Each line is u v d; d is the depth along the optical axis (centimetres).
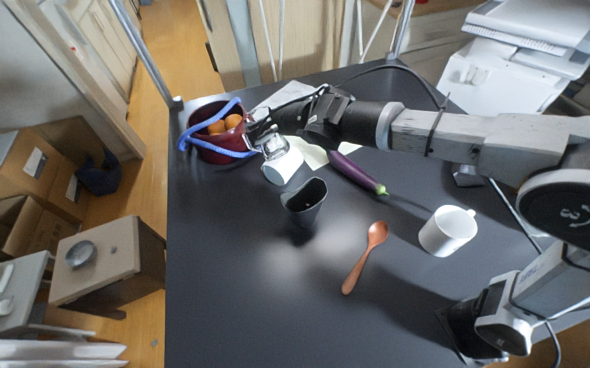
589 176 16.3
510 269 52.2
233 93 100.0
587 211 17.0
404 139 25.9
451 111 85.4
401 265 53.9
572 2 90.8
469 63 100.6
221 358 45.3
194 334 47.9
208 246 59.2
